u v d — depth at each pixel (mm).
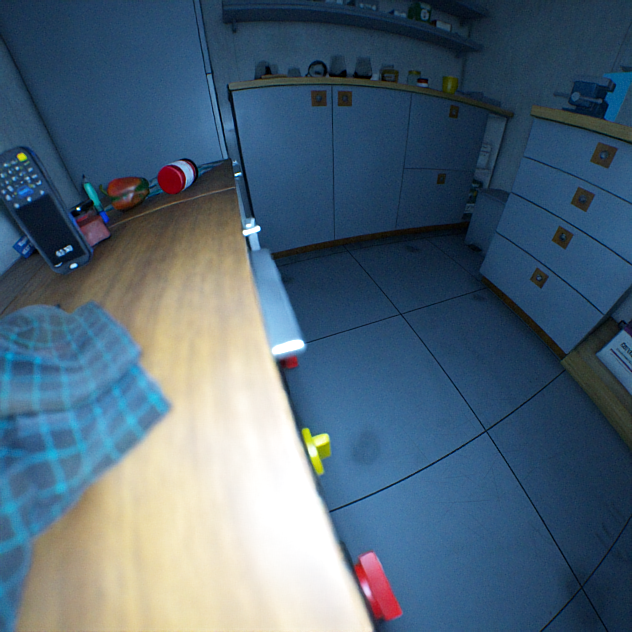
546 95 763
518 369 826
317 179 1035
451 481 588
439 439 675
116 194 349
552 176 606
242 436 108
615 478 490
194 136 649
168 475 92
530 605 329
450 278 1216
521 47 714
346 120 862
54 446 76
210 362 137
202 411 116
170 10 332
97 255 258
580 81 360
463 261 1338
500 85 954
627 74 317
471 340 931
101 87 399
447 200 1369
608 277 540
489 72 961
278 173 951
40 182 151
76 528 67
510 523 484
